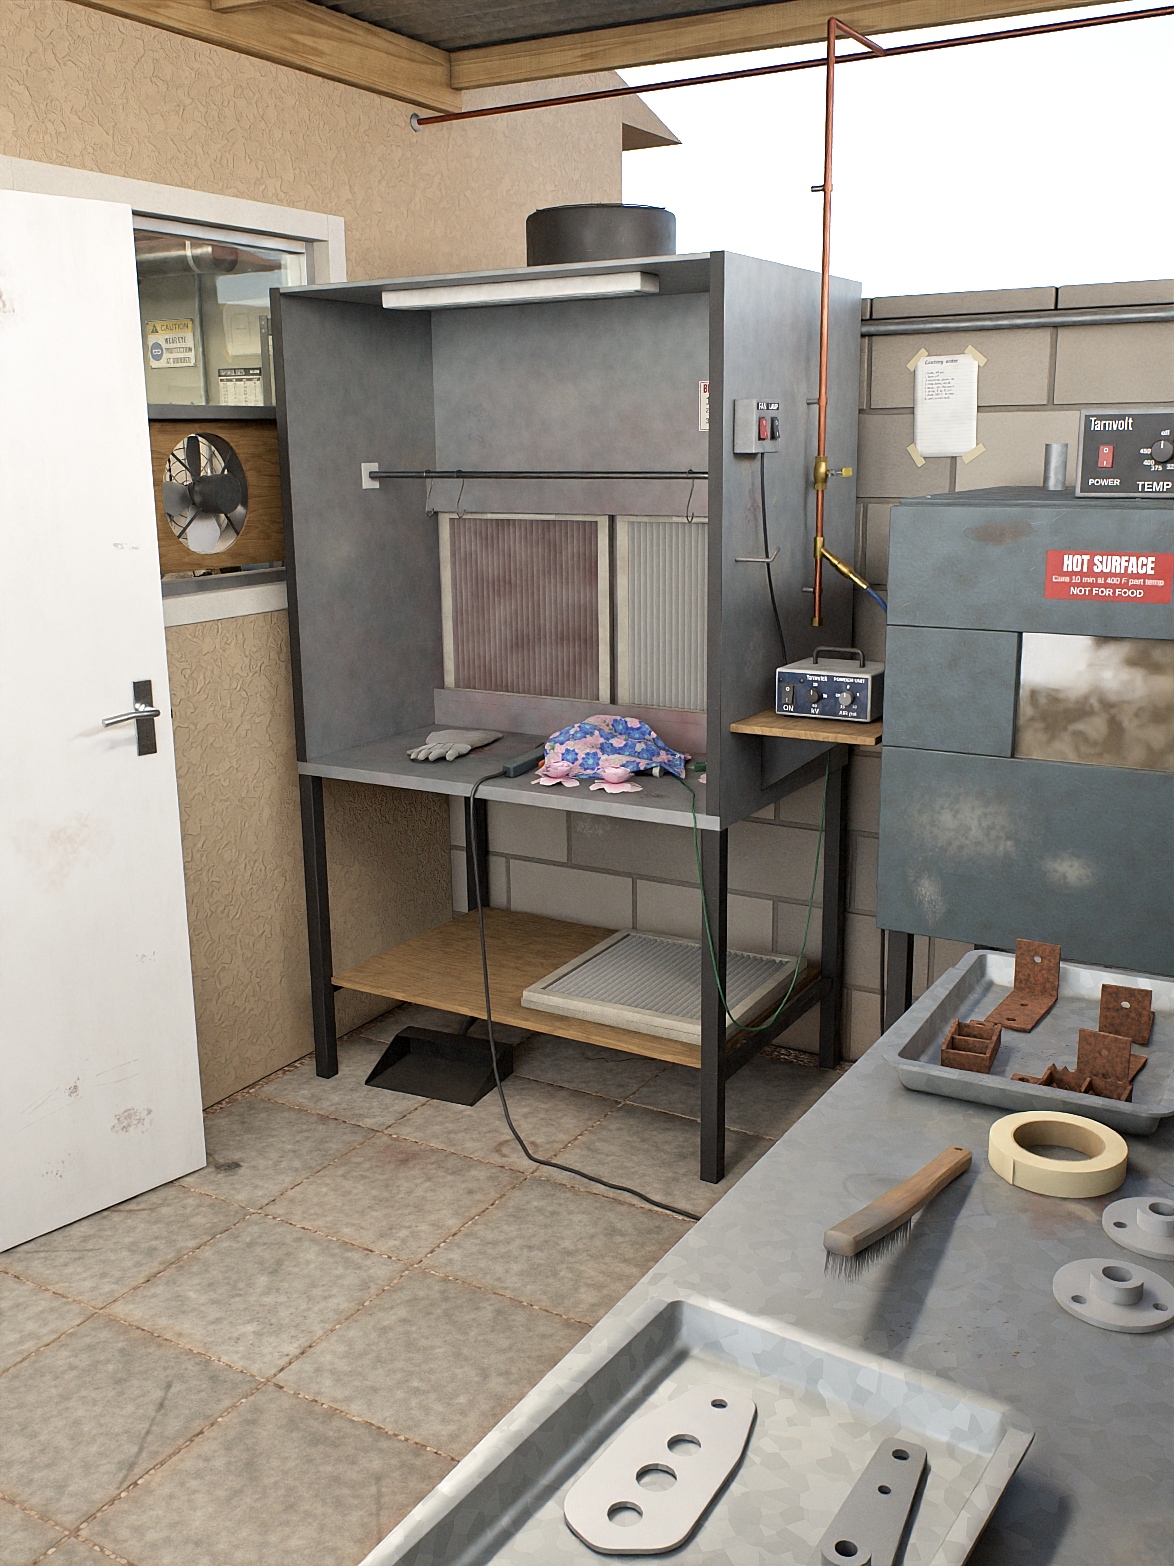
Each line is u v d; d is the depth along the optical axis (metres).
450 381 3.685
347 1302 2.675
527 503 3.589
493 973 3.584
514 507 3.611
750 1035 3.810
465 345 3.641
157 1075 3.042
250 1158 3.218
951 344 3.191
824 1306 1.090
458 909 4.229
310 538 3.383
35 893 2.782
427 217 3.813
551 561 3.611
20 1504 2.180
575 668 3.653
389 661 3.682
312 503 3.376
